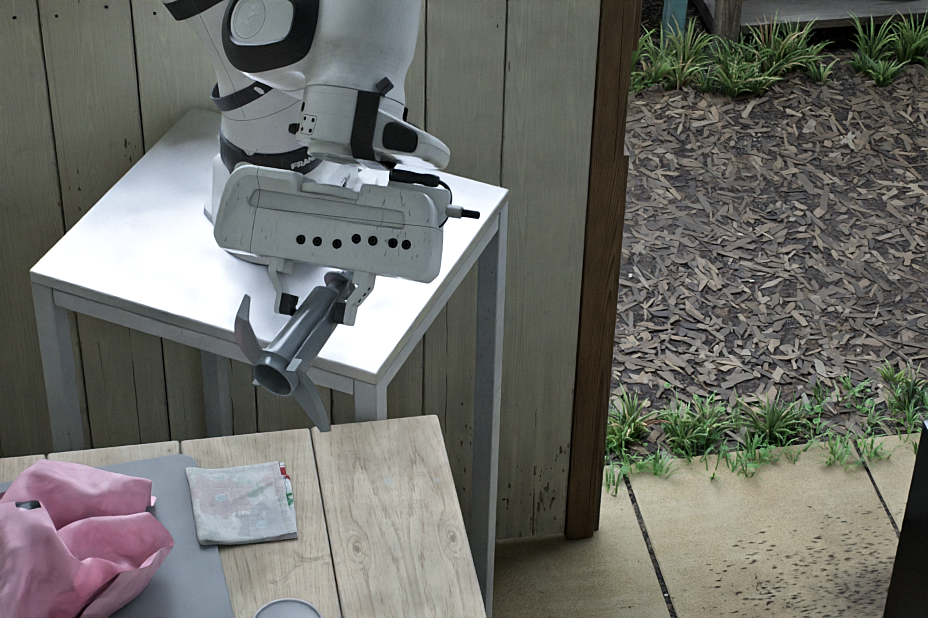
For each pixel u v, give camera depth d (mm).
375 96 1714
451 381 2938
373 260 1723
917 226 3850
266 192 1758
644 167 3989
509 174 2734
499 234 2458
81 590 1921
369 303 2266
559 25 2606
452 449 3019
